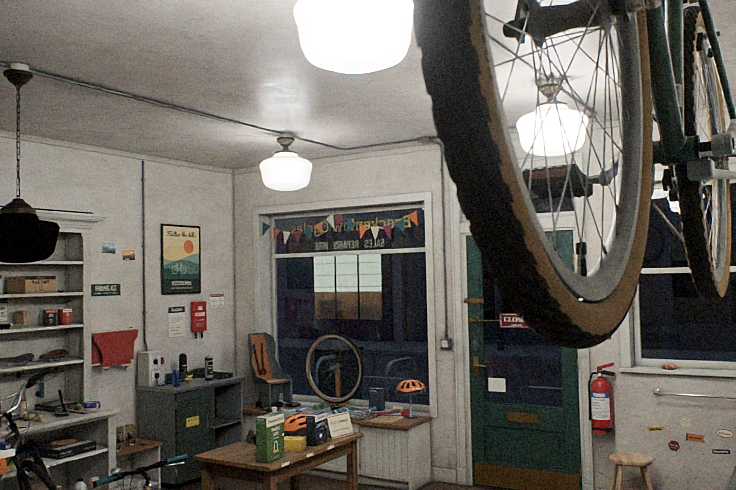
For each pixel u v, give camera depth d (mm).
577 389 5660
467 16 454
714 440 5144
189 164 7053
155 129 5517
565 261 5737
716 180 1868
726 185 1881
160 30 3352
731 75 4344
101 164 6195
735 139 1264
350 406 6666
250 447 4567
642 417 5402
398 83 4359
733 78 4413
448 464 6220
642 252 872
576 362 5662
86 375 5648
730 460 5087
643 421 5398
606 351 5552
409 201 6489
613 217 881
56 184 5816
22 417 5105
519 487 5883
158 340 6650
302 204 7096
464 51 459
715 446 5140
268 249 7505
